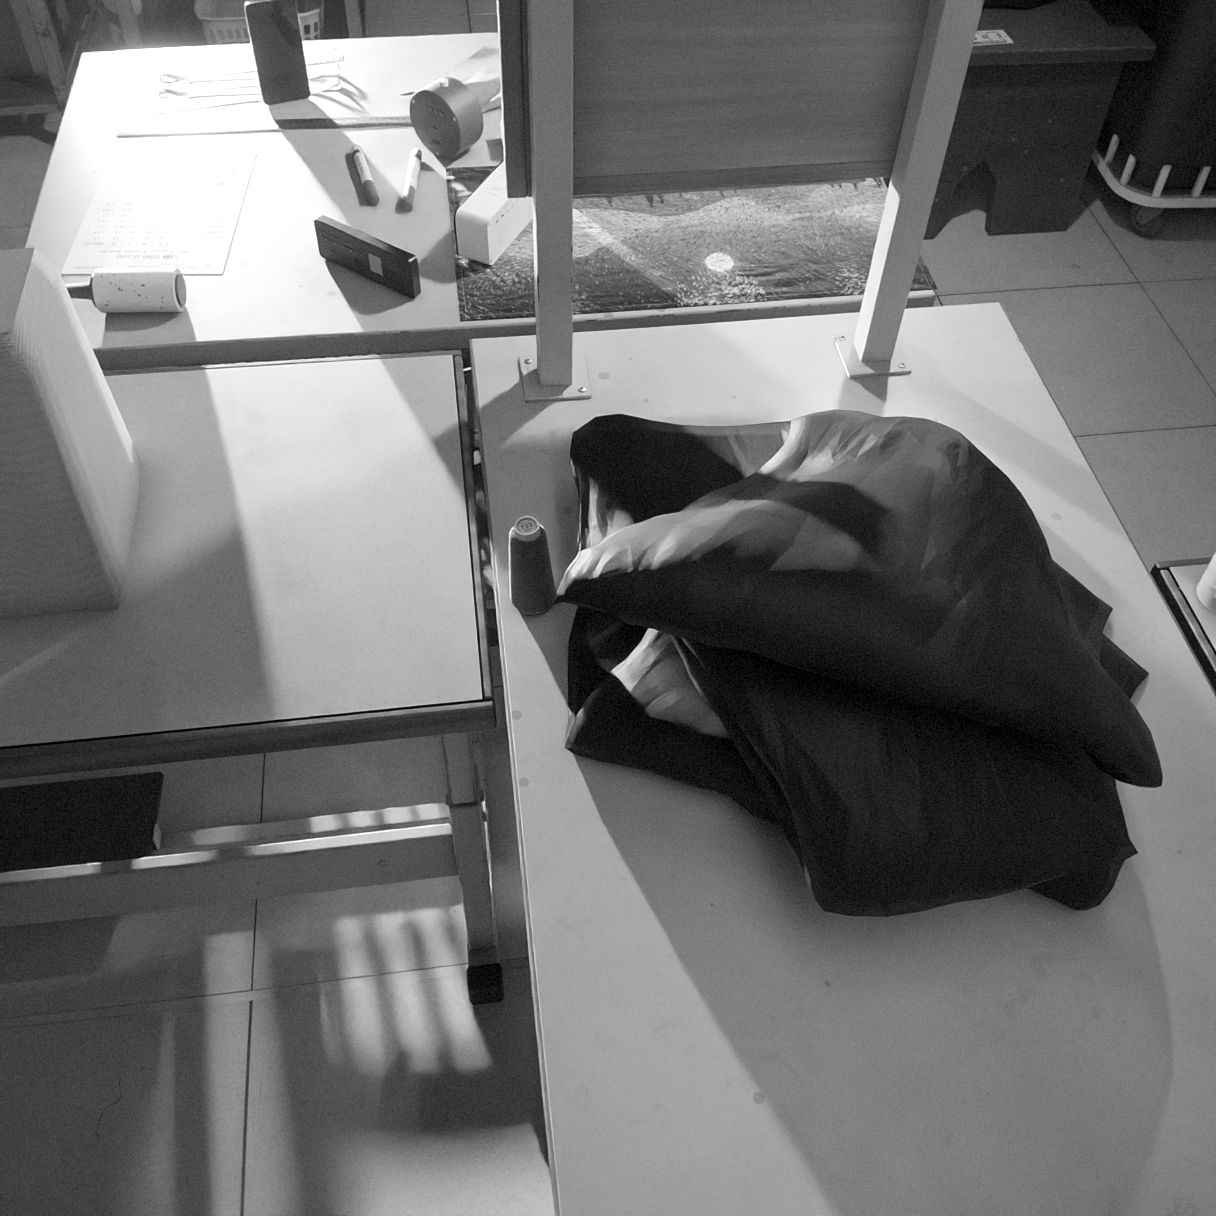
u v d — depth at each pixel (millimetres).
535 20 1130
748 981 1004
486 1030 1726
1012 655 951
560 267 1340
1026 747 990
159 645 1210
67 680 1181
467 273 1613
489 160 1791
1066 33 2635
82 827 1827
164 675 1187
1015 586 1032
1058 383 2657
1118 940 1035
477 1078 1683
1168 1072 964
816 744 965
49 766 1145
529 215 1681
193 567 1276
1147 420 2586
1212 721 1181
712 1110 938
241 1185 1589
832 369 1507
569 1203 894
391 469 1377
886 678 946
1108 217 3074
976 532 1057
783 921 1038
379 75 1941
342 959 1787
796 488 1120
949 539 1032
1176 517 2405
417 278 1559
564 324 1399
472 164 1783
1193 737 1169
